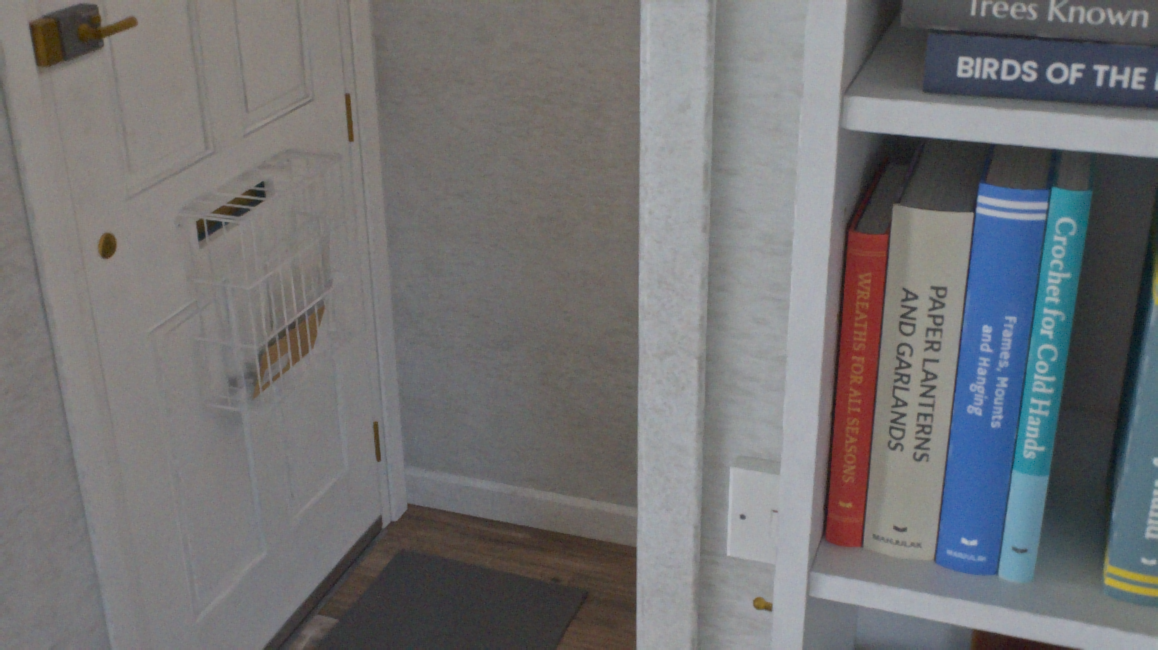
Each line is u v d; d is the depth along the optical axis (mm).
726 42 1007
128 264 2242
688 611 1208
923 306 771
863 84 724
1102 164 931
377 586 3066
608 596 3035
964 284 762
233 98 2460
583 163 2869
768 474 1116
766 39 996
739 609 1208
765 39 996
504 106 2878
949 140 866
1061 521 874
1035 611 792
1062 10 673
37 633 2148
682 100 1019
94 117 2116
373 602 3013
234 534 2672
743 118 1026
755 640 1216
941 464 810
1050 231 729
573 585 3073
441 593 3044
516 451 3228
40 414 2087
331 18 2743
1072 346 989
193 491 2519
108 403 2242
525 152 2904
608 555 3175
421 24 2867
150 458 2369
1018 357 763
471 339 3143
